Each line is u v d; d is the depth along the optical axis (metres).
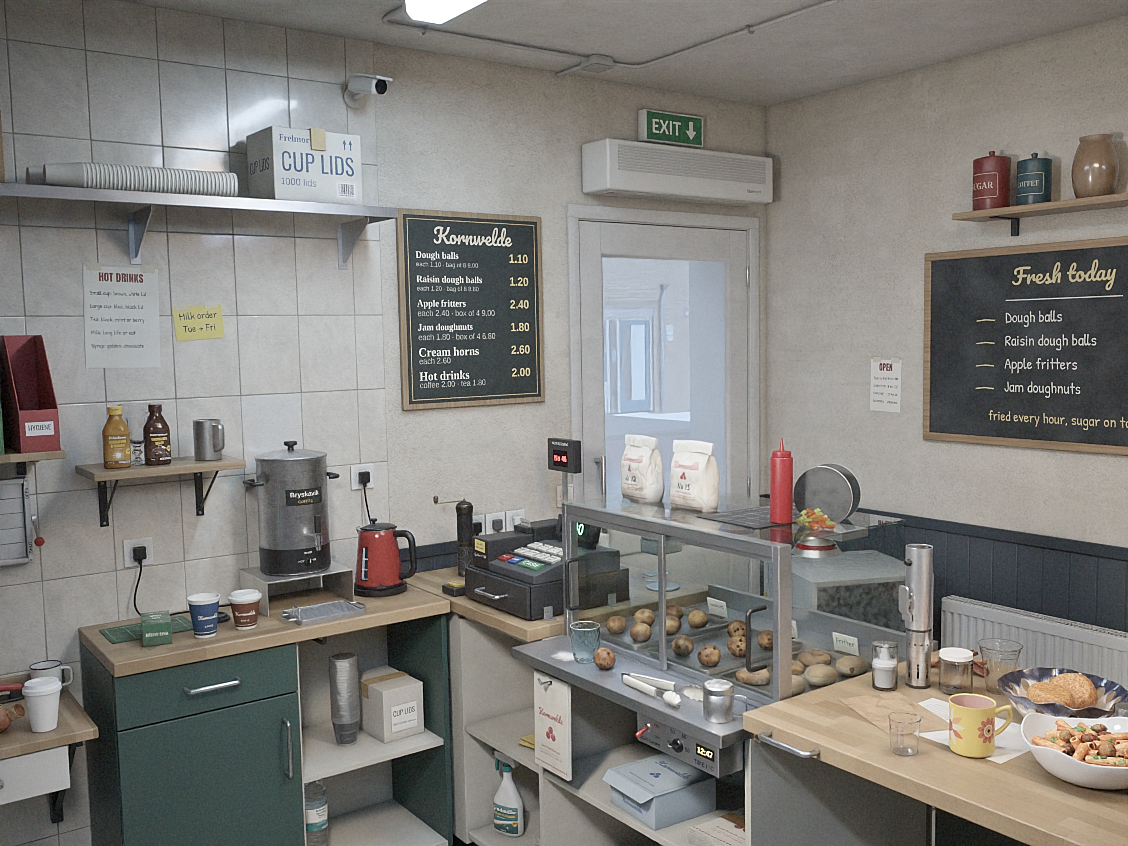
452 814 3.479
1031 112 3.655
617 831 3.200
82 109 3.008
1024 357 3.724
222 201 3.022
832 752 2.087
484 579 3.220
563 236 4.035
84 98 3.009
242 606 3.001
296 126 3.384
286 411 3.422
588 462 4.176
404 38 3.488
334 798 3.584
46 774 2.649
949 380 3.975
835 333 4.416
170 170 2.972
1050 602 3.721
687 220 4.391
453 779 3.457
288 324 3.408
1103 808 1.802
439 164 3.699
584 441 4.157
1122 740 1.913
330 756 3.252
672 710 2.420
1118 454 3.474
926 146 4.002
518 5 3.163
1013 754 2.036
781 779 2.387
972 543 3.958
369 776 3.658
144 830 2.804
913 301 4.095
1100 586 3.572
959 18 3.380
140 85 3.096
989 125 3.786
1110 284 3.462
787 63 3.907
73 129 2.997
